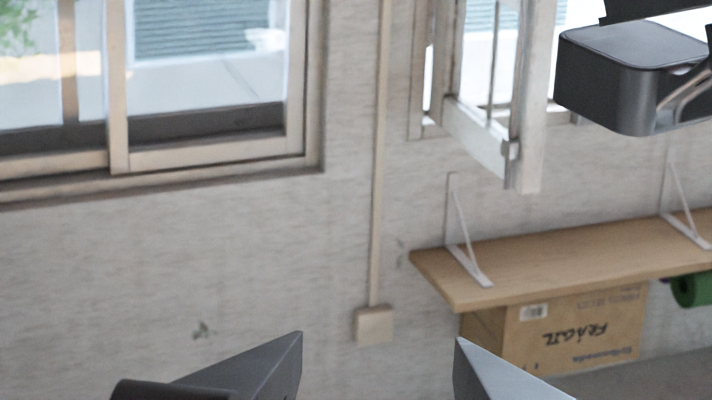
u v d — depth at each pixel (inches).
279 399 10.05
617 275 107.14
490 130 94.59
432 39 100.67
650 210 118.14
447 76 99.91
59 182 94.25
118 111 93.99
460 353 10.74
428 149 105.04
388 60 99.63
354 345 109.89
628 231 114.85
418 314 111.50
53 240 93.82
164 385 8.26
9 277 93.40
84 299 96.93
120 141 95.04
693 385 122.06
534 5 85.69
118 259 96.86
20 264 93.38
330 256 105.16
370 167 103.35
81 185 94.52
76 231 94.37
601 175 113.96
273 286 103.95
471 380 10.17
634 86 17.18
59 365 98.24
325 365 109.43
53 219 93.14
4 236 91.92
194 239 99.06
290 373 10.48
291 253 103.42
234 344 104.58
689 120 17.61
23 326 95.52
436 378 115.33
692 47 18.06
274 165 101.05
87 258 95.66
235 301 102.96
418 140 104.27
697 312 126.32
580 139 111.32
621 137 113.18
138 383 8.25
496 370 10.09
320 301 106.54
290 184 100.80
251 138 100.16
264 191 100.04
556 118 109.21
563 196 113.07
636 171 115.51
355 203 104.12
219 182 98.78
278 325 105.70
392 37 99.39
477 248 109.60
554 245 111.23
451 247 109.05
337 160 101.77
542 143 90.19
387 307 108.91
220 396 8.18
